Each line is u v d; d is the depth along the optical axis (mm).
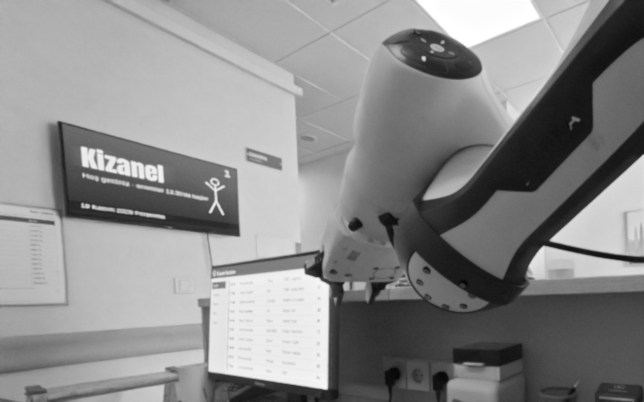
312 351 809
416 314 1105
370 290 533
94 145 1809
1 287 1608
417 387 1064
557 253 3938
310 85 2941
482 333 1001
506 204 220
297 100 3151
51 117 1750
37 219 1695
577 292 671
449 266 247
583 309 871
